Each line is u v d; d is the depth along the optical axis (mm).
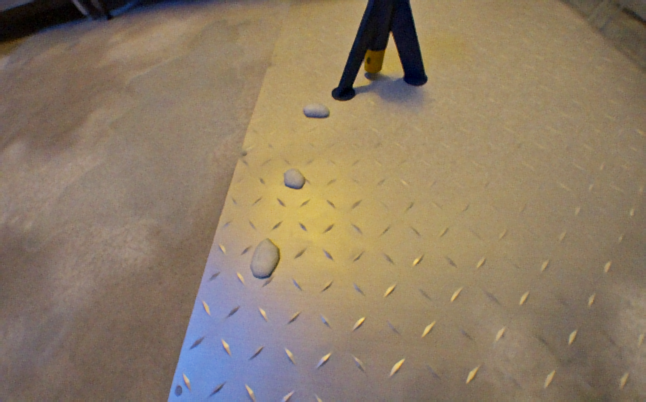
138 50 726
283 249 309
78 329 285
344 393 223
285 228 325
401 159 365
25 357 271
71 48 844
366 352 239
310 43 597
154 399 238
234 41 664
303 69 533
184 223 352
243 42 653
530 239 279
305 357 243
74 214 388
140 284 308
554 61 459
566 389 202
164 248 333
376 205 328
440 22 588
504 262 269
